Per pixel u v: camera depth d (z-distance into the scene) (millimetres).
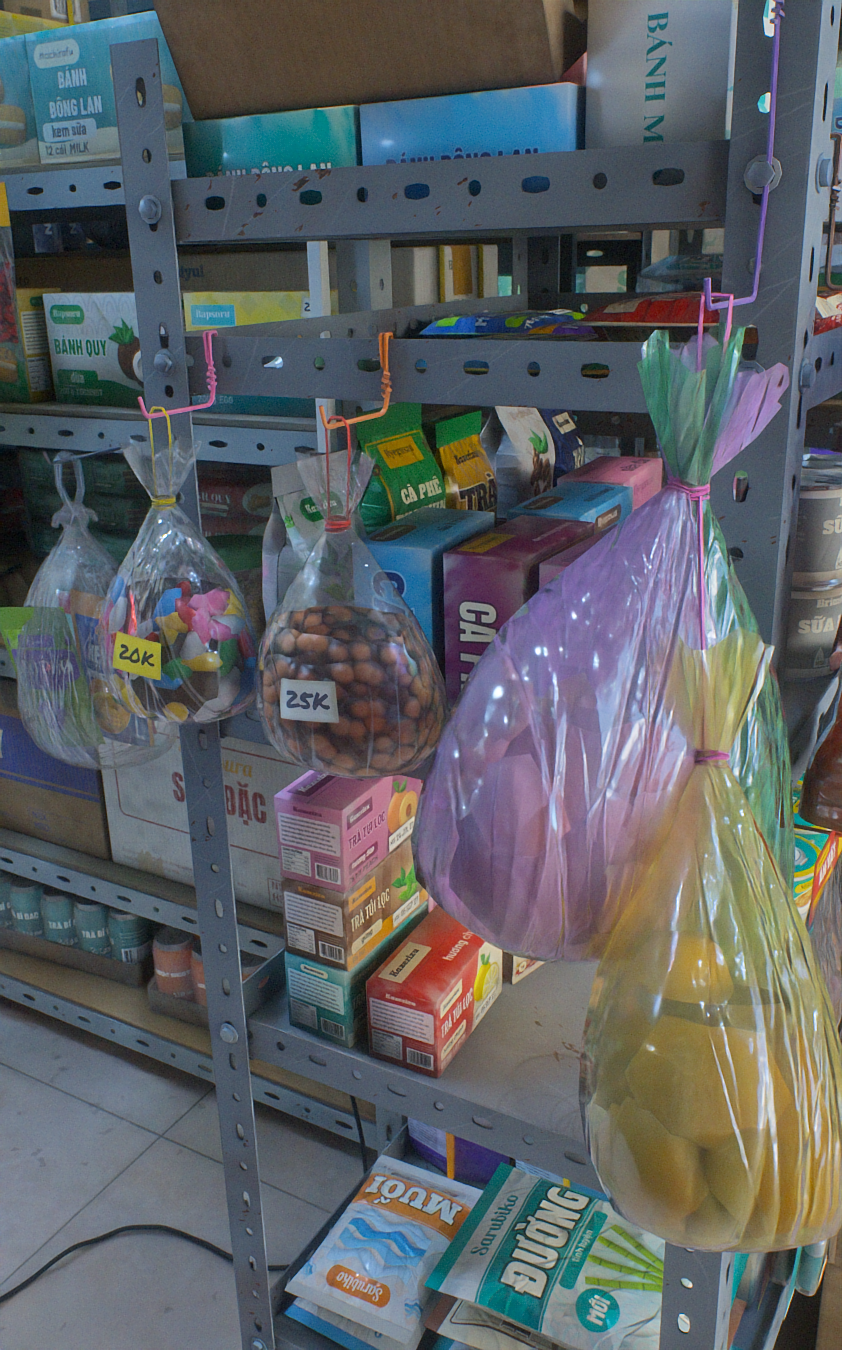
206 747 954
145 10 3094
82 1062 1778
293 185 728
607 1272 1036
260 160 749
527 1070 978
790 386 610
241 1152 1049
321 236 785
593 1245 1062
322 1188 1525
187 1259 1424
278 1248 1435
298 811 958
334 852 953
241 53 722
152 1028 1690
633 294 1269
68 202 1296
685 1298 836
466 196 673
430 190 683
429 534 865
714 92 605
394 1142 1358
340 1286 1136
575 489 1005
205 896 968
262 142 744
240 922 1518
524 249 1313
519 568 787
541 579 783
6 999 1935
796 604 954
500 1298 1030
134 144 774
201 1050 1642
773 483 629
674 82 614
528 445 1168
